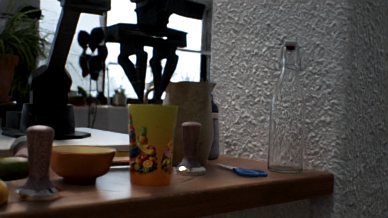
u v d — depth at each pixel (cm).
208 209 80.6
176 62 85.1
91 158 77.7
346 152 104.0
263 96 118.2
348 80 103.6
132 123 80.9
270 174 97.9
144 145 79.8
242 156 122.7
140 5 82.8
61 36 121.1
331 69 104.9
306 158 109.0
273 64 116.2
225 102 127.2
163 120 79.9
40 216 62.1
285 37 113.8
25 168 75.7
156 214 73.8
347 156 104.3
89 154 77.3
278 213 100.0
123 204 70.0
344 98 103.4
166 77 84.5
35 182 67.2
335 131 104.0
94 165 78.3
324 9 106.4
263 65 118.4
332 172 104.2
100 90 615.6
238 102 124.0
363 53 106.7
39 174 67.5
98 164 78.7
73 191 73.7
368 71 108.3
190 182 85.3
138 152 80.3
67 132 129.3
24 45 266.4
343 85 103.4
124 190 76.0
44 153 67.4
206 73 744.9
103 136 137.5
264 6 118.5
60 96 132.1
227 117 126.6
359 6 104.9
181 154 101.2
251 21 121.4
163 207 74.6
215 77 130.1
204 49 745.0
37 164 67.2
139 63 79.4
